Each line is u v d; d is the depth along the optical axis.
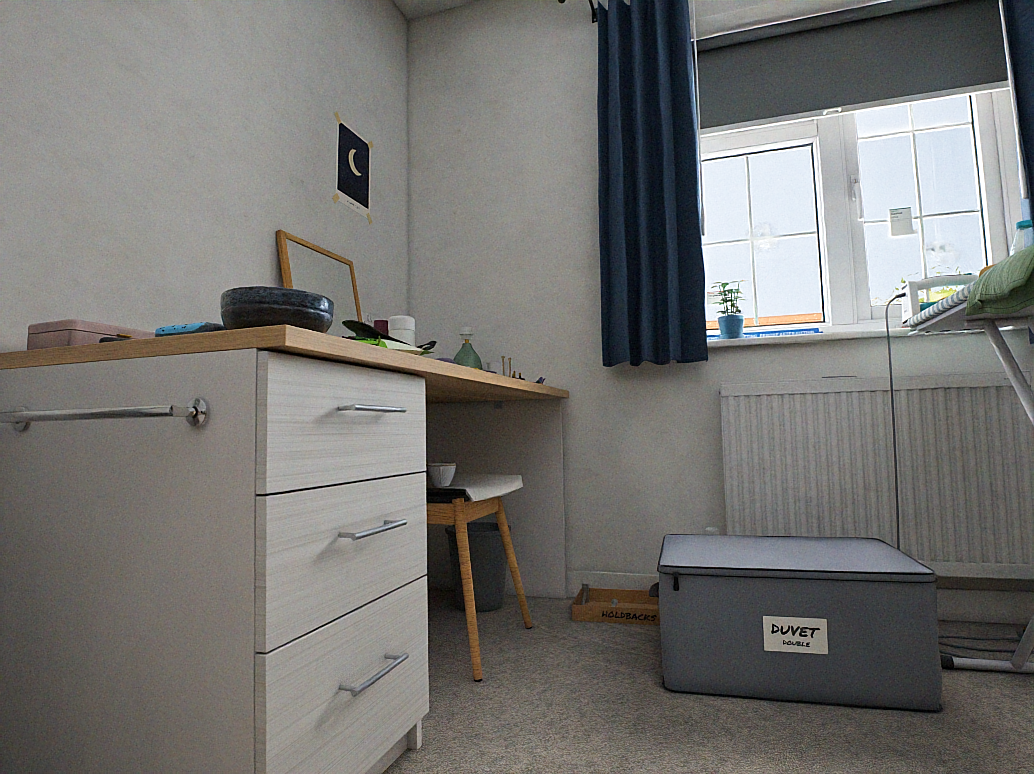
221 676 0.754
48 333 0.965
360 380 0.964
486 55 2.401
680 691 1.328
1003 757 1.021
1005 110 1.972
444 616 1.934
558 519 2.138
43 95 1.107
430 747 1.122
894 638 1.221
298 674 0.791
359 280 2.106
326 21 1.978
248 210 1.609
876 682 1.225
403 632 1.053
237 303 0.814
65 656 0.848
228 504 0.768
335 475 0.890
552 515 2.146
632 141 2.143
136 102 1.296
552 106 2.293
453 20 2.463
